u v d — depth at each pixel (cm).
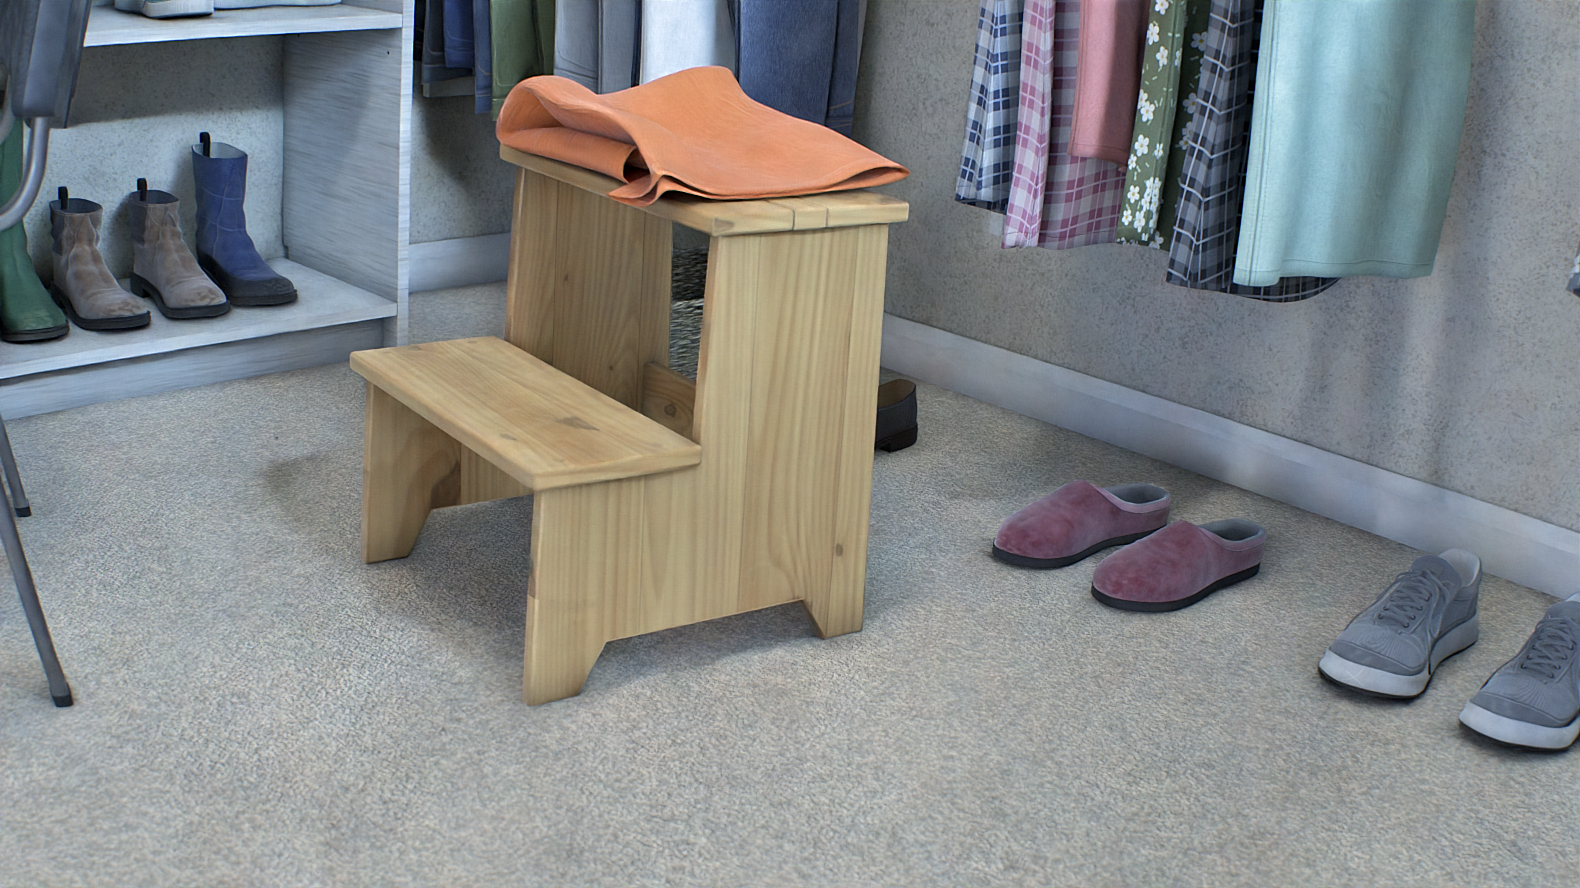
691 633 183.2
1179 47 176.2
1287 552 215.6
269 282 257.6
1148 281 244.2
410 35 254.1
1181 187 178.1
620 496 163.8
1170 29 175.3
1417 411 217.7
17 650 166.8
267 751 152.9
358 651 173.4
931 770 158.7
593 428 169.0
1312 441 229.7
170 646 170.9
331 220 276.3
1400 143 188.9
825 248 168.9
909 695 172.8
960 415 260.3
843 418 176.3
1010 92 194.7
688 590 171.6
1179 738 167.1
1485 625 197.0
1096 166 200.7
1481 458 212.3
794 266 167.4
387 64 257.3
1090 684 177.4
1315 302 225.8
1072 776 159.0
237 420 237.4
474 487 199.1
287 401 246.6
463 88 302.6
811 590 180.6
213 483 214.2
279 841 139.2
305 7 258.0
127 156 266.0
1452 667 185.6
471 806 147.2
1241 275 173.5
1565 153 197.3
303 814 143.5
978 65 194.6
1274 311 230.5
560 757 156.4
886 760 160.0
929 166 269.3
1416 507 218.7
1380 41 177.7
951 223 268.1
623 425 170.4
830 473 177.5
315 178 278.0
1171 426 244.2
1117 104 187.8
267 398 247.3
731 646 180.8
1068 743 165.1
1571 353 201.3
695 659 177.4
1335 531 223.7
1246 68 174.5
